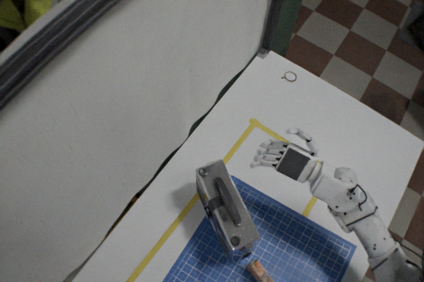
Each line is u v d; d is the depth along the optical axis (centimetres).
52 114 58.0
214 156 120.6
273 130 125.6
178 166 118.6
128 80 72.4
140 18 64.4
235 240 90.5
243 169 119.0
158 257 105.9
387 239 86.5
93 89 64.6
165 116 99.7
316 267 105.7
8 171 54.4
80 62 57.3
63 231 82.1
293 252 107.6
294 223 111.5
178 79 91.8
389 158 122.5
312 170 90.4
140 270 104.0
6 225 61.4
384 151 123.6
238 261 106.0
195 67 99.8
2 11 56.1
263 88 132.9
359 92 233.1
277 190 116.3
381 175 119.6
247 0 103.3
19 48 42.6
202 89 112.6
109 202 98.6
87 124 69.6
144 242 107.6
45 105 55.3
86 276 102.4
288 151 89.5
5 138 50.4
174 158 119.8
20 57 42.5
